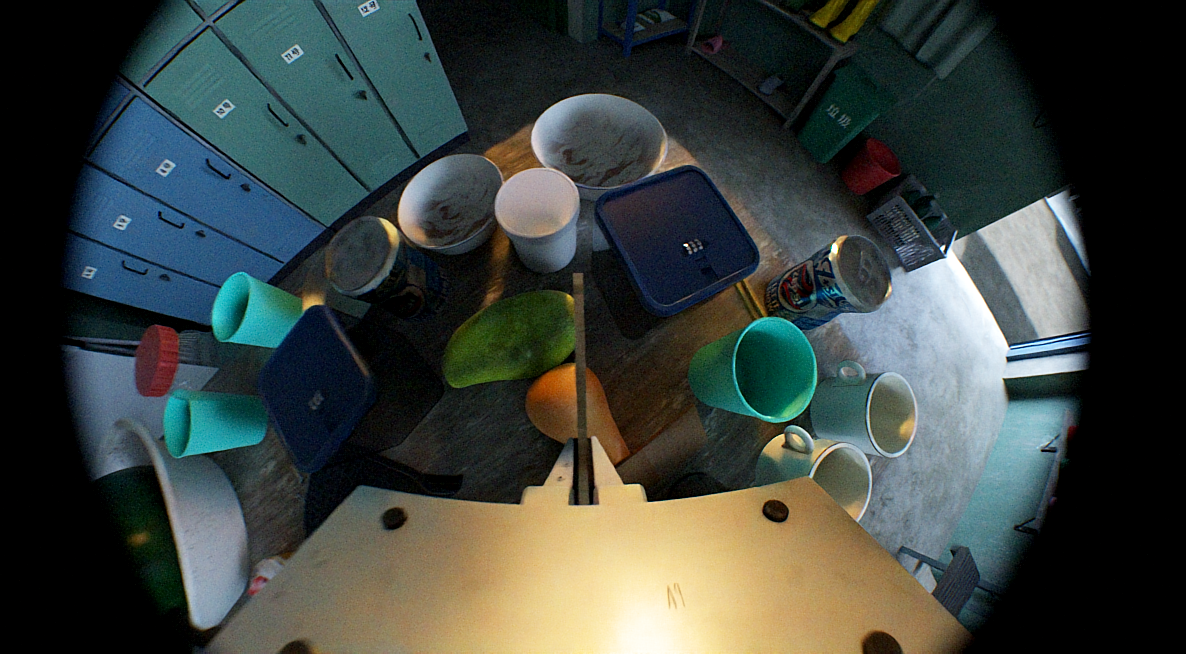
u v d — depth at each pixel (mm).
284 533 224
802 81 1228
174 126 409
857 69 904
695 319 285
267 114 599
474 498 243
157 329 137
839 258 182
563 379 210
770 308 274
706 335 281
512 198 230
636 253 182
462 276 303
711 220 188
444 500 61
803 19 878
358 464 243
